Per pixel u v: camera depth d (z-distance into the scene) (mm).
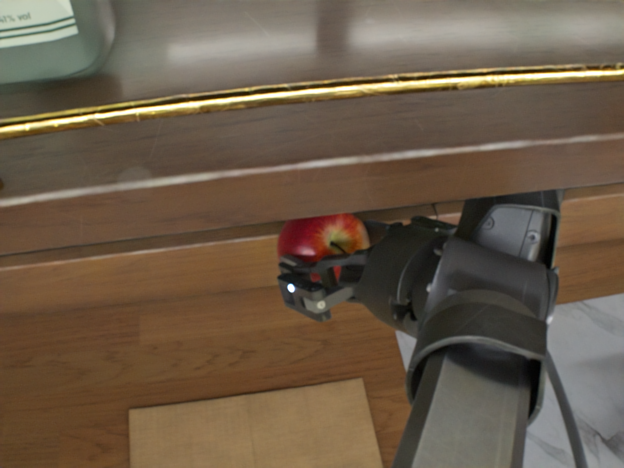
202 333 651
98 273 621
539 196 318
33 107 271
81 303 657
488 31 314
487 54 300
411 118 267
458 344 241
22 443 566
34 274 605
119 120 220
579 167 277
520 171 273
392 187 268
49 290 630
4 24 238
